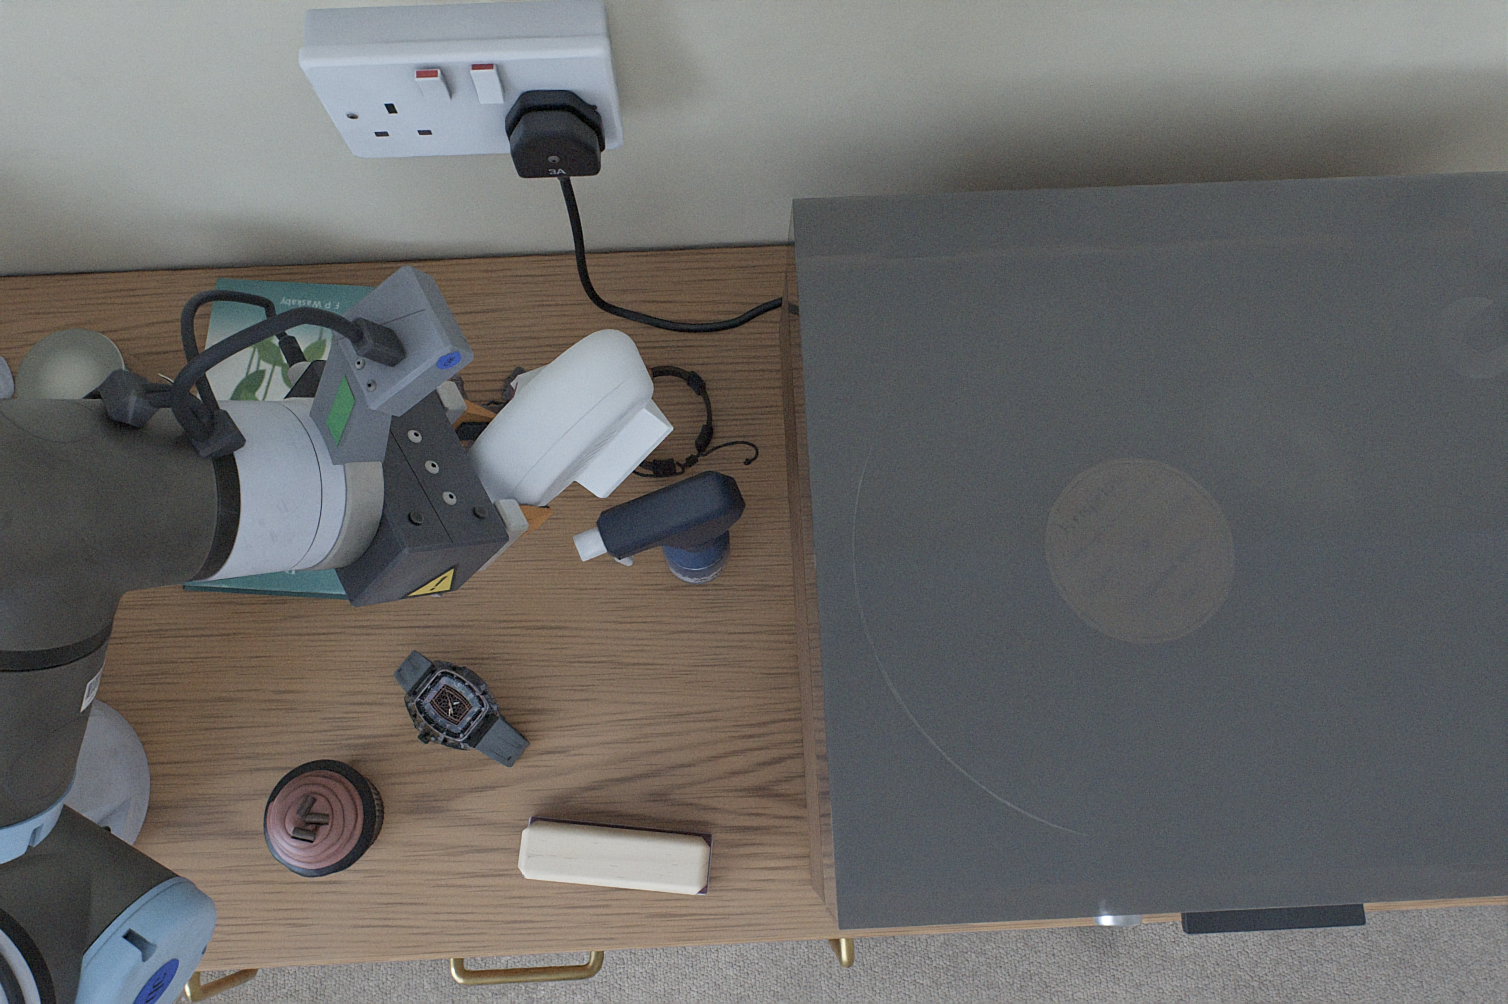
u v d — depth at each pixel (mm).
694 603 729
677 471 749
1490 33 601
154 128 627
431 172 685
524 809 699
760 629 726
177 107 610
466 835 695
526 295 777
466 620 726
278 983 1348
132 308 772
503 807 699
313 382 443
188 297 775
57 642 351
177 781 701
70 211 709
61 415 343
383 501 423
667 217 753
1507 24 594
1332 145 704
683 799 701
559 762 706
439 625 725
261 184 689
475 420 510
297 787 648
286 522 393
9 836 381
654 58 588
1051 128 670
